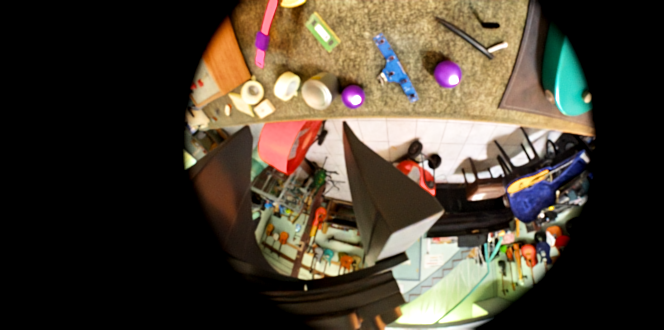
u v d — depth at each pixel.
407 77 0.198
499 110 0.217
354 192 0.064
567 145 0.857
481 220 1.313
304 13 0.126
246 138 0.054
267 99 0.253
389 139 1.451
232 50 0.125
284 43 0.159
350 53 0.180
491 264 2.058
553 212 0.997
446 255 2.014
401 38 0.158
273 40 0.151
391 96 0.233
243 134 0.051
